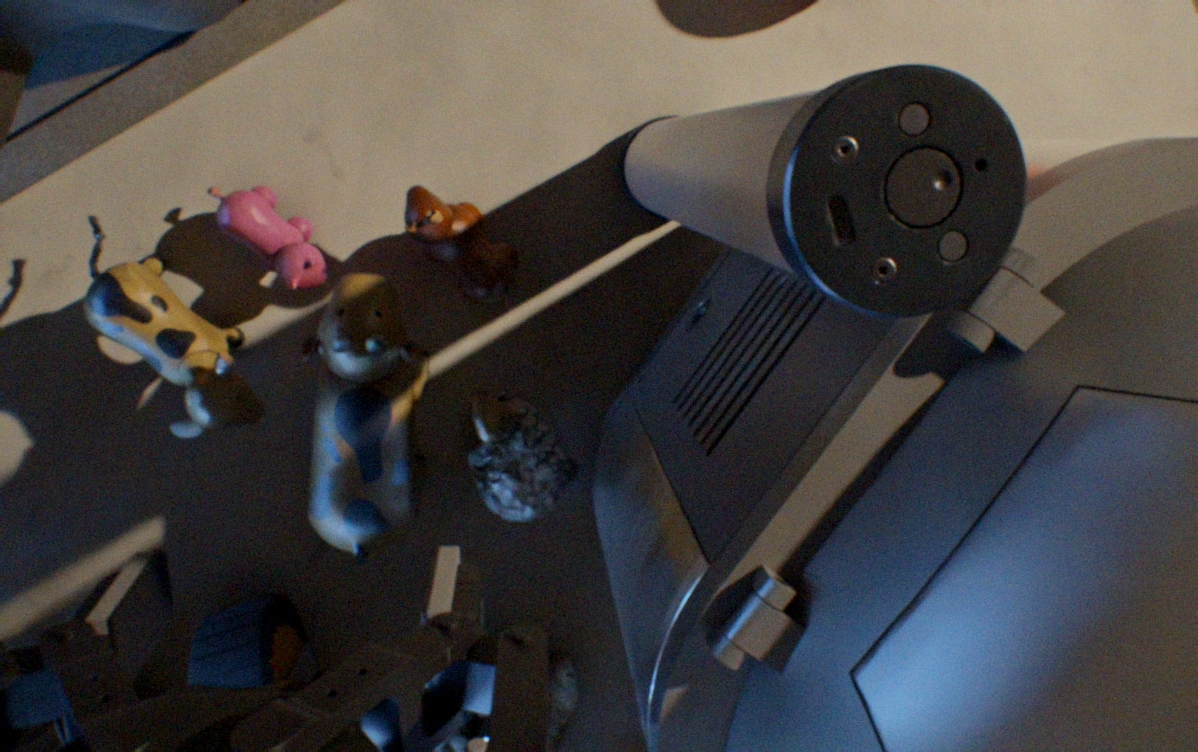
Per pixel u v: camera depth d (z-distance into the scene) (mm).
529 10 459
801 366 287
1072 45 483
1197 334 213
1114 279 229
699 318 425
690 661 251
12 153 1146
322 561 504
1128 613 200
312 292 477
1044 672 205
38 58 1128
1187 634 197
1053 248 237
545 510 465
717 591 248
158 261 461
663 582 284
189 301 473
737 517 263
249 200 440
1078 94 489
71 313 470
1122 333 220
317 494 429
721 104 475
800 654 241
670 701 253
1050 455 217
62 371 475
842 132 183
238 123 459
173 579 500
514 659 239
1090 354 222
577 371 496
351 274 411
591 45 465
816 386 270
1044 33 481
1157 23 485
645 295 491
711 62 471
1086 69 486
